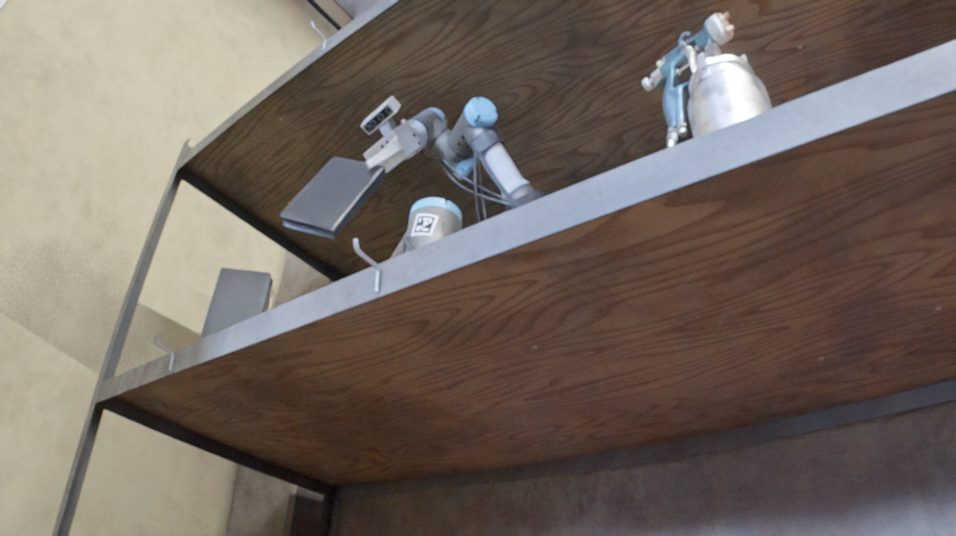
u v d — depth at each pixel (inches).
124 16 79.67
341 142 60.96
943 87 16.64
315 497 72.75
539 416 46.17
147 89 81.05
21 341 59.78
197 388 47.68
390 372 41.13
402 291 32.10
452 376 40.89
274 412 50.59
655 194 22.27
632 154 59.51
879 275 27.66
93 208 70.78
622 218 25.79
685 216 25.32
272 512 70.83
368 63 52.38
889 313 30.58
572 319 33.33
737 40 47.03
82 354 65.58
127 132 77.07
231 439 59.48
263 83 100.75
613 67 50.90
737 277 28.81
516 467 57.93
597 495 53.10
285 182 66.69
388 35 49.77
